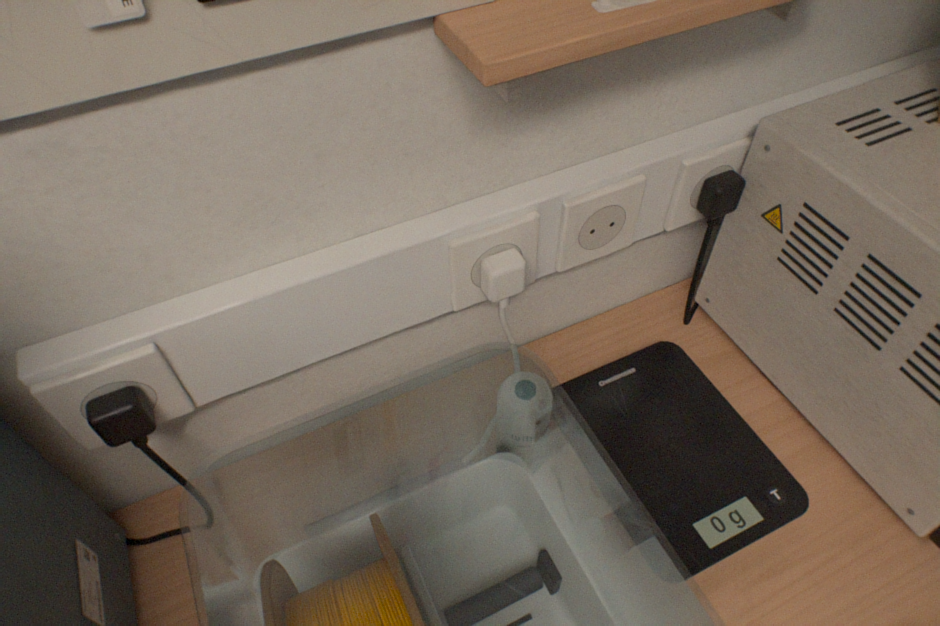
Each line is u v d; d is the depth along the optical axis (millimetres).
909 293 499
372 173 488
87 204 408
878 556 582
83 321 467
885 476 584
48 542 445
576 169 571
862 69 669
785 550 587
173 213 439
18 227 399
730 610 555
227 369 522
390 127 467
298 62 404
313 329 534
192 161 419
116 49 343
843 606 555
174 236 451
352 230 518
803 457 645
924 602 556
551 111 523
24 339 456
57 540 459
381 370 665
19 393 486
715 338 743
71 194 399
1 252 405
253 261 496
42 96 343
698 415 658
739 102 619
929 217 485
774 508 594
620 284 753
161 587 578
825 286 571
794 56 608
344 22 386
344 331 552
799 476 632
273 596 331
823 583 568
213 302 480
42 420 514
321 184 475
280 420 649
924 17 654
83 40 333
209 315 475
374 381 673
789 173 564
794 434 662
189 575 584
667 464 624
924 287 485
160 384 488
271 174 451
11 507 414
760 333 671
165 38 350
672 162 589
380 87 441
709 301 731
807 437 659
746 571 576
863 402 578
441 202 540
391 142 476
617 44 404
